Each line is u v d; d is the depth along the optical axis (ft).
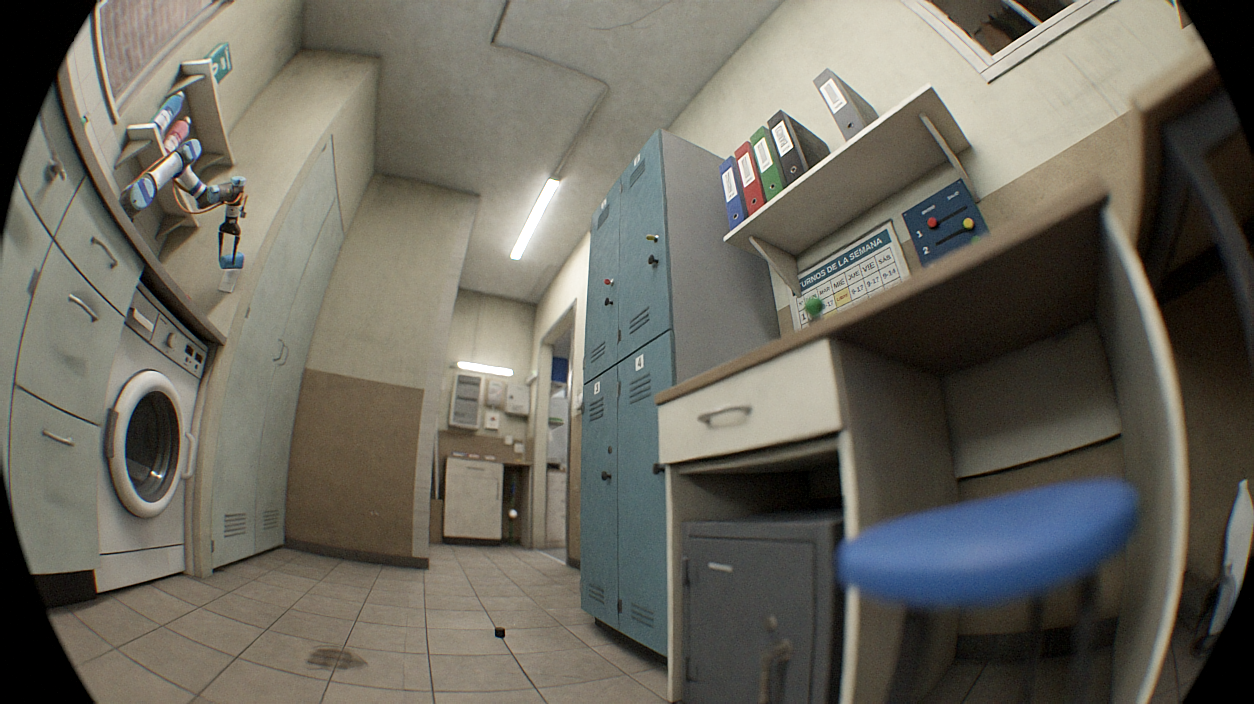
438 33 5.128
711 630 2.137
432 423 7.409
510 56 5.922
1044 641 1.201
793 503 3.363
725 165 4.346
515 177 9.115
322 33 4.241
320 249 6.003
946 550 0.583
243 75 3.000
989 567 0.467
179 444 2.130
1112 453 1.224
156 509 1.527
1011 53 1.761
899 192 3.133
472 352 13.597
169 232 2.651
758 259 4.620
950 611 1.844
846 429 1.666
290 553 4.728
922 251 2.858
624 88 6.854
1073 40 1.085
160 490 1.699
